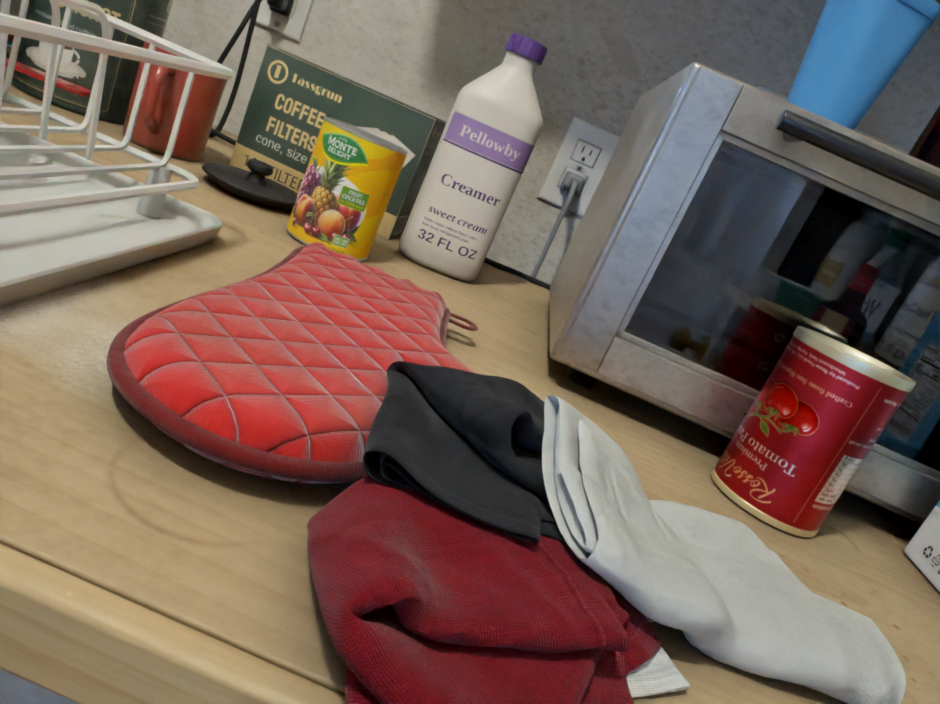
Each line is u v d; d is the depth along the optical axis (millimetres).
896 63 487
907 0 467
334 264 474
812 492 426
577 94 932
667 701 242
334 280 440
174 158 701
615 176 616
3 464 217
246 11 952
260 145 764
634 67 915
